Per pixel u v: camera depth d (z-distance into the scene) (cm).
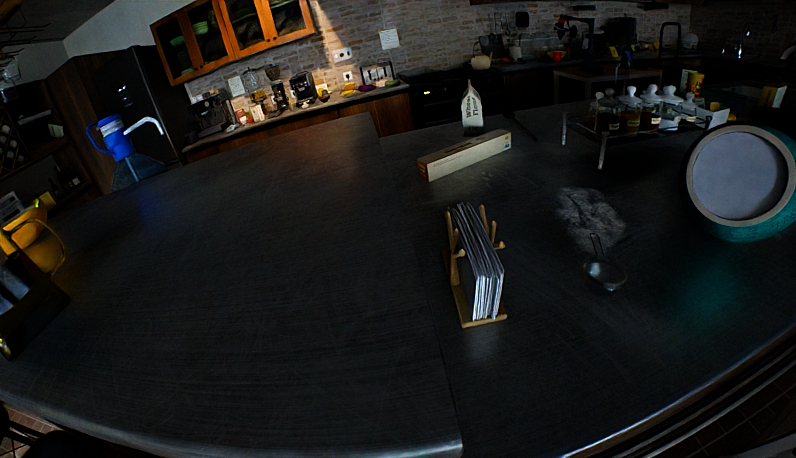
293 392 12.2
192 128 280.3
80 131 212.6
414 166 87.0
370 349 13.5
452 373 32.6
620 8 222.3
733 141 20.2
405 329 14.1
